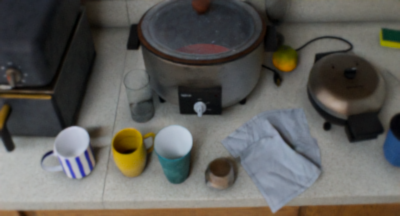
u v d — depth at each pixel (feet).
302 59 4.372
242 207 3.677
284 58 4.119
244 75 3.676
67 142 3.595
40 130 3.661
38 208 3.504
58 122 3.567
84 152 3.388
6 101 3.428
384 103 3.975
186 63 3.446
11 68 3.195
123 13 4.644
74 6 3.781
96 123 3.922
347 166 3.558
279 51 4.164
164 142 3.437
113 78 4.277
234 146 3.711
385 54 4.388
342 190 3.419
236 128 3.841
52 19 3.353
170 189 3.471
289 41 4.549
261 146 3.673
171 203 3.447
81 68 4.011
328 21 4.725
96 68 4.374
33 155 3.717
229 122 3.886
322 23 4.722
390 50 4.424
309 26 4.695
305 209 3.840
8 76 3.155
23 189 3.505
